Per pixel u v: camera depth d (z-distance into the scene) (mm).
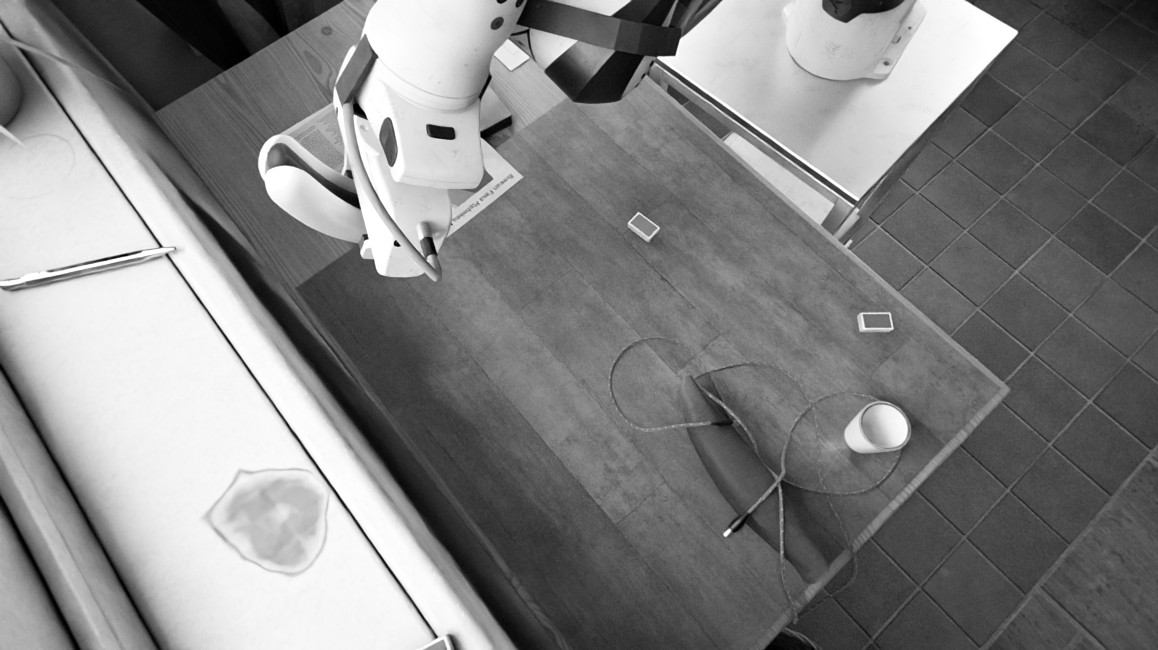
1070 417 1470
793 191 1329
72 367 497
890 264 1618
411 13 384
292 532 449
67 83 597
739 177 844
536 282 795
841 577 1357
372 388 751
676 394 740
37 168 564
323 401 701
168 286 520
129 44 1397
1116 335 1539
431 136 434
